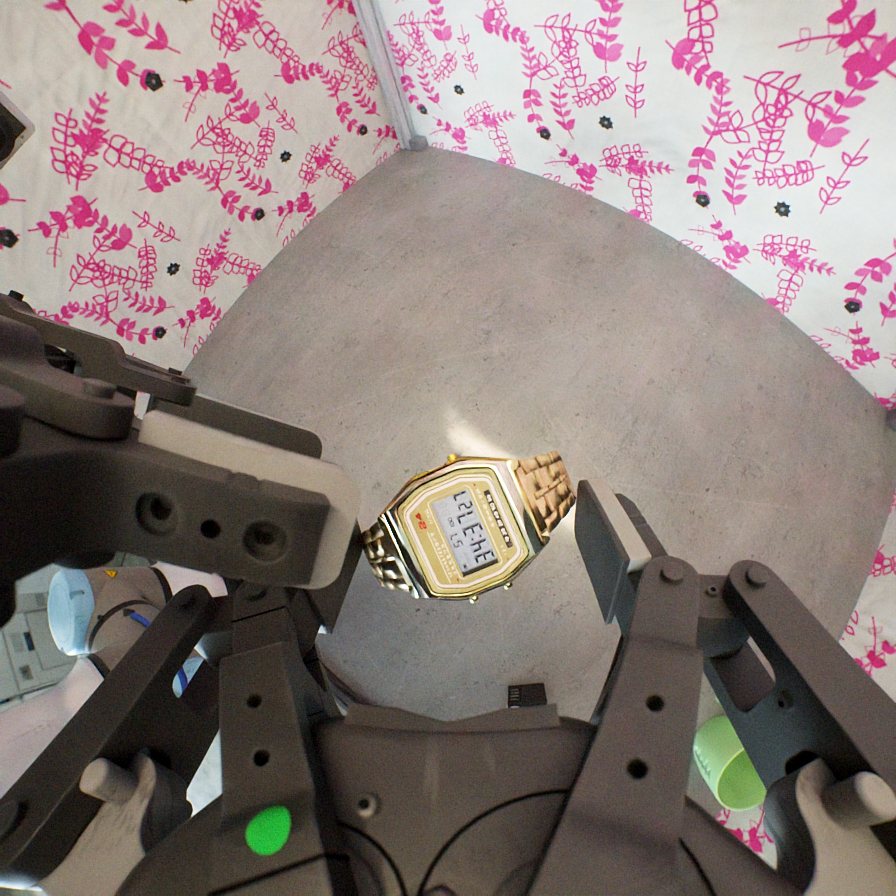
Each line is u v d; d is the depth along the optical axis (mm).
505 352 415
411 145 543
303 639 67
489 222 470
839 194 187
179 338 468
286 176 436
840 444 308
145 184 269
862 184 164
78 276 264
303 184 473
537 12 218
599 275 421
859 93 117
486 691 330
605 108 298
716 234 355
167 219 327
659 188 360
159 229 326
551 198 467
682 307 392
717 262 393
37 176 168
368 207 524
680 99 229
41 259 214
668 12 158
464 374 417
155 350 437
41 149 157
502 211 473
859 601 254
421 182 520
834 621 259
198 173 318
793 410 334
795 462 320
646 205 403
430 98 427
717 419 354
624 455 366
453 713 328
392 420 418
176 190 310
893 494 272
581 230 443
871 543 268
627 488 357
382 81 402
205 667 60
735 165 252
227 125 299
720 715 268
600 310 409
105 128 191
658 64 208
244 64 251
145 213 295
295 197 481
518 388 402
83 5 110
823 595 272
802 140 177
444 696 335
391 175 541
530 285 432
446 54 326
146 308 382
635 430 369
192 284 431
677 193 346
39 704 106
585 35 220
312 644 70
